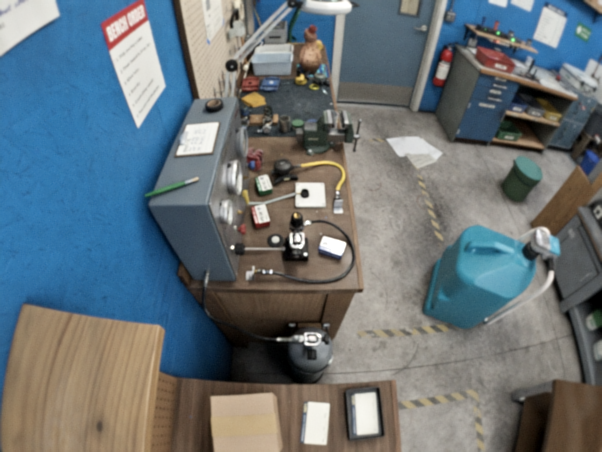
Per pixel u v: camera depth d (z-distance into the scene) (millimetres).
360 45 2683
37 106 305
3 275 258
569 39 2098
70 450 193
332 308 1116
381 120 3072
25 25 227
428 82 2910
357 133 1330
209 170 715
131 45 537
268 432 573
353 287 967
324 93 1688
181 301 926
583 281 1537
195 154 747
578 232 1619
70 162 403
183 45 823
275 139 1415
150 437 231
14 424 189
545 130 2788
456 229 2222
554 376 1466
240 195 1020
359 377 1586
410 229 2216
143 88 628
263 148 1373
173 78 803
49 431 200
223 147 779
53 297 358
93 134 460
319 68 1910
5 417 190
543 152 2889
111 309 525
